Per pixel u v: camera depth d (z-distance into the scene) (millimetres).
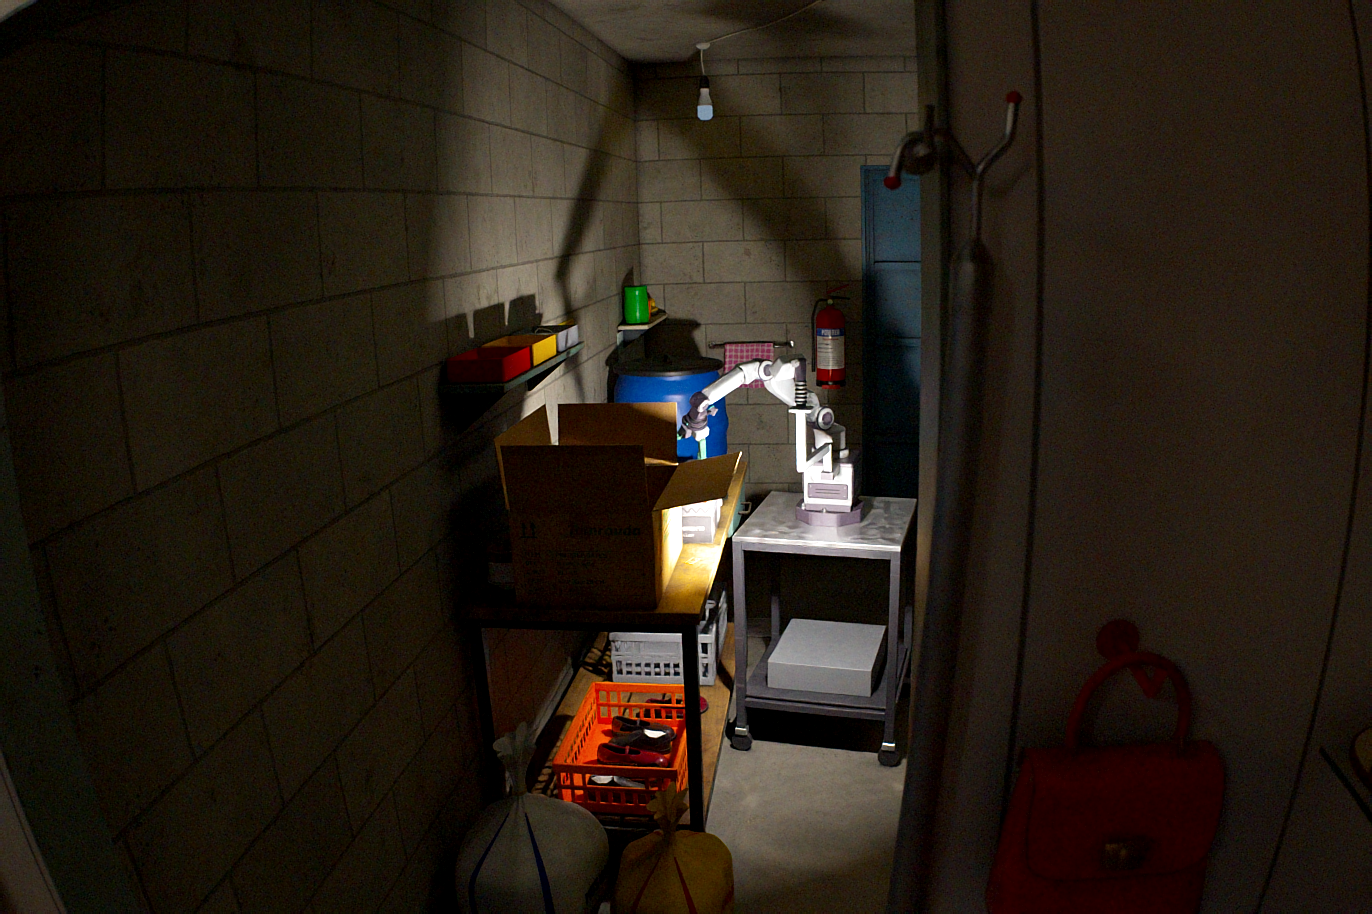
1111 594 646
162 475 1272
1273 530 620
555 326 3029
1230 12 535
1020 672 668
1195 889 615
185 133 1277
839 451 3189
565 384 3499
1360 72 529
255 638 1512
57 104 980
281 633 1596
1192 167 567
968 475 580
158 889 1178
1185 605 641
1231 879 694
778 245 4816
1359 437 595
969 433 573
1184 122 560
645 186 4816
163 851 1206
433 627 2282
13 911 913
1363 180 549
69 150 1021
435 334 2300
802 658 3306
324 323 1754
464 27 2395
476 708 2559
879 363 5007
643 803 2646
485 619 2447
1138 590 643
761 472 5124
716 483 2437
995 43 564
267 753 1525
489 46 2597
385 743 1993
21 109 910
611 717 3106
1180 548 632
